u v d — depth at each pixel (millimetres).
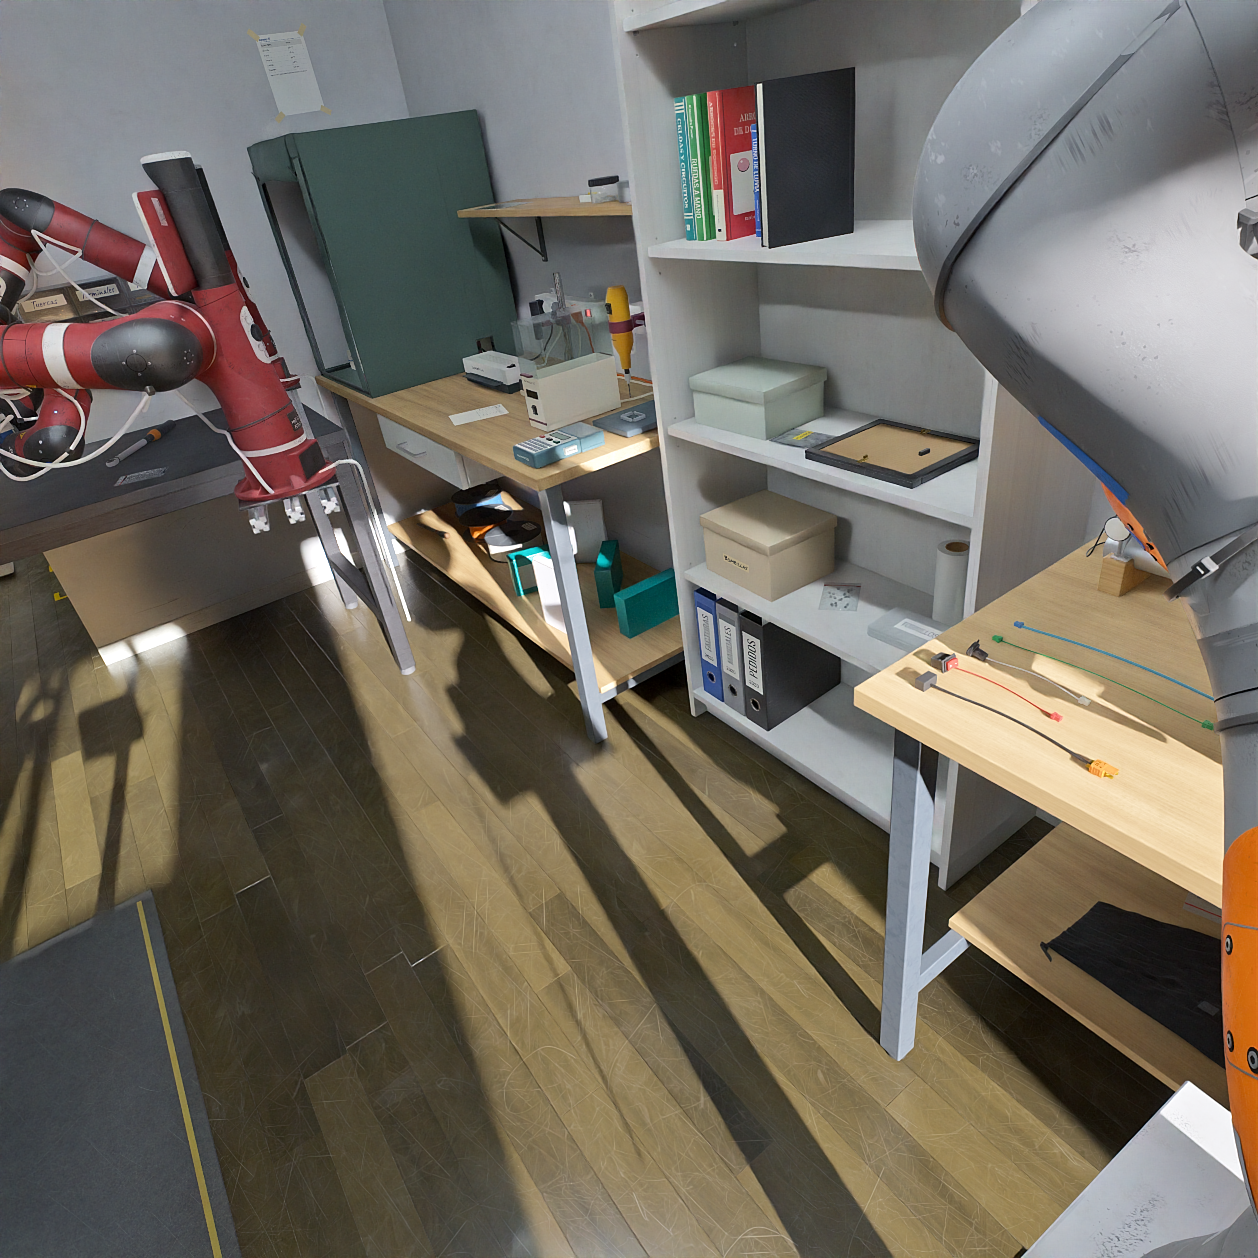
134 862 2010
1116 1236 565
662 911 1675
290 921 1786
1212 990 1179
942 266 361
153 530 2827
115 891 1934
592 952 1614
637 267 2127
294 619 2997
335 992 1615
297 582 3176
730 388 1638
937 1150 1235
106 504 1934
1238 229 321
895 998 1269
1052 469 1264
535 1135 1332
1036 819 1747
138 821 2141
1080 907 1326
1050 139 319
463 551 2918
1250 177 305
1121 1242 562
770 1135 1285
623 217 2091
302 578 3182
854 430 1561
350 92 2689
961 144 348
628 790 1992
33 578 3679
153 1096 1475
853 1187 1208
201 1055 1537
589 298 2356
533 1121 1352
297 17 2536
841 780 1800
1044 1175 1189
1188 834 738
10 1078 1545
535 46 2104
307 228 2697
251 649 2848
